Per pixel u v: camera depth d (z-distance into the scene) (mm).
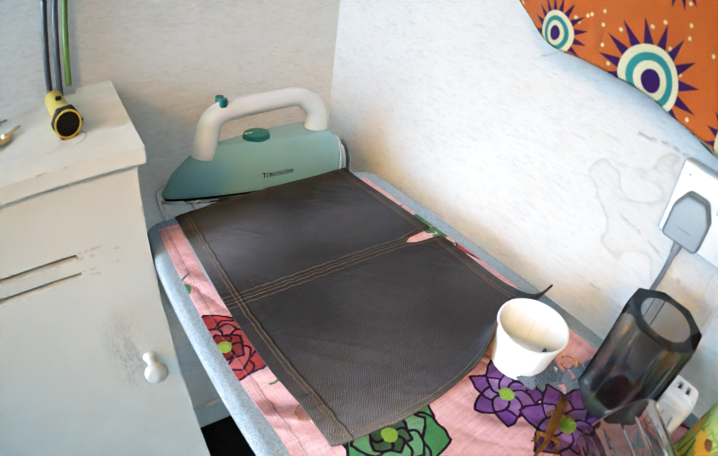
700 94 286
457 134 645
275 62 766
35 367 422
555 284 572
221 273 455
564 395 365
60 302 412
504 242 630
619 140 438
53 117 382
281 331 398
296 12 730
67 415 487
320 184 639
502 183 603
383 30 701
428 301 455
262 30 712
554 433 329
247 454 1138
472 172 644
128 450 601
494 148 597
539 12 405
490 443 321
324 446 308
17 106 493
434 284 478
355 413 333
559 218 540
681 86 300
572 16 371
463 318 439
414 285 473
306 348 385
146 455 635
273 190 613
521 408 352
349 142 877
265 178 628
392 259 509
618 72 347
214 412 1182
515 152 569
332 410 331
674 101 310
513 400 359
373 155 827
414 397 351
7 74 463
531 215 577
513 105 548
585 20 365
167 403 604
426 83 663
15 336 386
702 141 334
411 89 694
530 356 353
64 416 484
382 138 791
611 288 497
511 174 586
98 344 473
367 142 830
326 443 310
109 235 418
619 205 461
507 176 593
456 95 623
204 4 619
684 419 307
